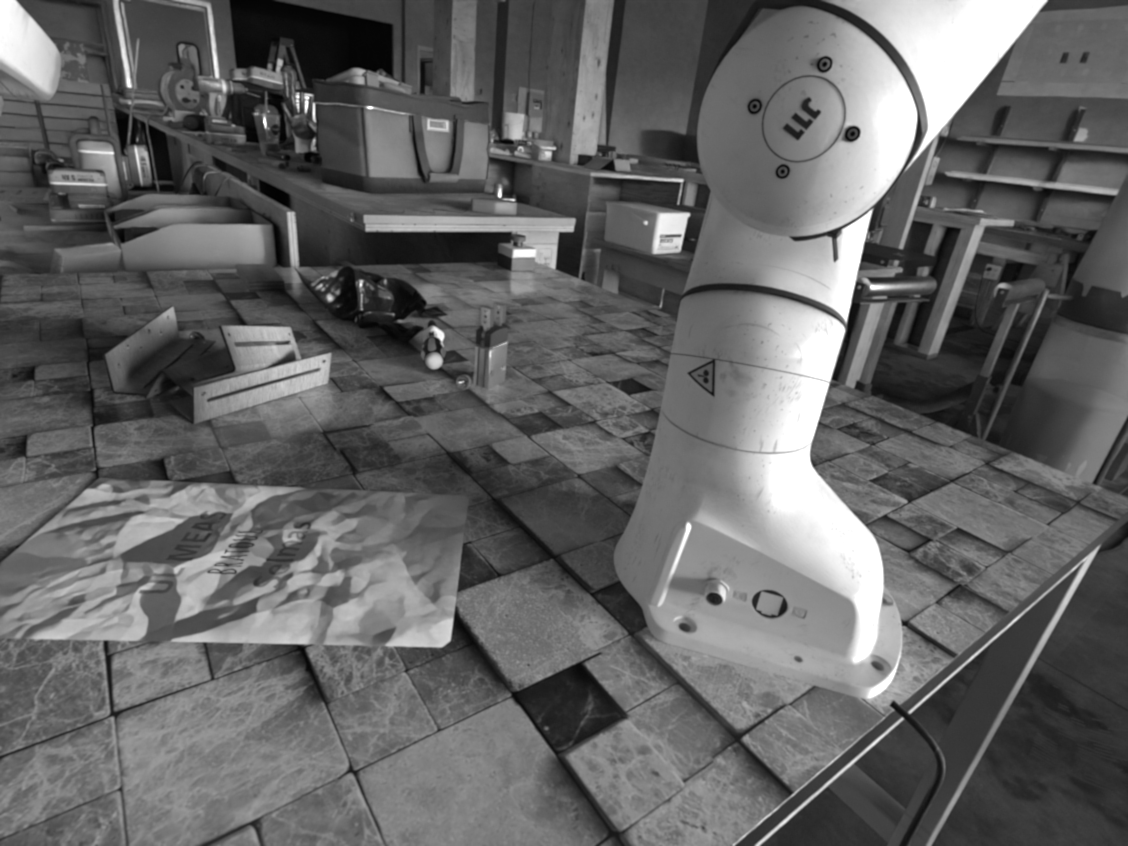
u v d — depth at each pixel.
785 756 0.365
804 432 0.415
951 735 0.893
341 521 0.524
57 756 0.319
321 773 0.326
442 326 1.046
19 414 0.630
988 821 1.253
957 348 4.710
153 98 5.476
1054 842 1.227
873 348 1.886
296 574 0.459
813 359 0.386
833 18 0.262
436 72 5.408
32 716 0.338
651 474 0.469
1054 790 1.333
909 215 2.536
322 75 10.420
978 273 7.443
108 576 0.437
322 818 0.306
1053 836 1.238
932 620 0.491
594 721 0.373
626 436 0.735
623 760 0.352
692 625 0.445
